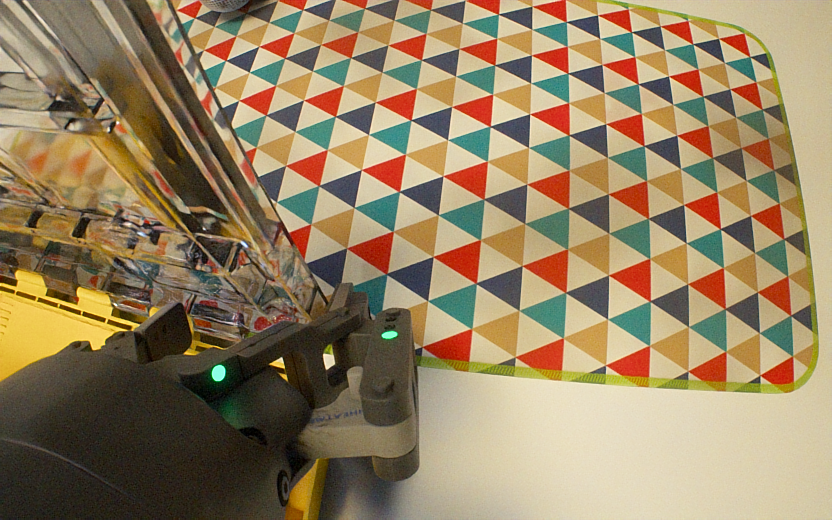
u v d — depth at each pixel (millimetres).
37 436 52
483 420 217
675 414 212
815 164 246
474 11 281
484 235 238
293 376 143
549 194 243
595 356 219
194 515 61
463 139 254
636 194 241
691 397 214
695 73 262
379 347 129
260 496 81
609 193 241
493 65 267
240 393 111
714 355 215
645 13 277
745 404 211
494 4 282
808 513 193
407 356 122
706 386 211
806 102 259
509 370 219
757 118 252
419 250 237
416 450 111
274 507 86
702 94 258
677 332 220
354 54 275
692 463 205
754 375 211
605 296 227
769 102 255
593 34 272
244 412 102
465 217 241
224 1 268
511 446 213
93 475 52
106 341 150
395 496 209
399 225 241
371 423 105
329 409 113
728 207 237
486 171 248
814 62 269
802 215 233
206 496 66
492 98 261
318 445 106
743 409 210
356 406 114
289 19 287
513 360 220
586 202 241
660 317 222
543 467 210
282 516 91
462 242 237
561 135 252
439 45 273
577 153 249
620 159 247
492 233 238
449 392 222
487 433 215
